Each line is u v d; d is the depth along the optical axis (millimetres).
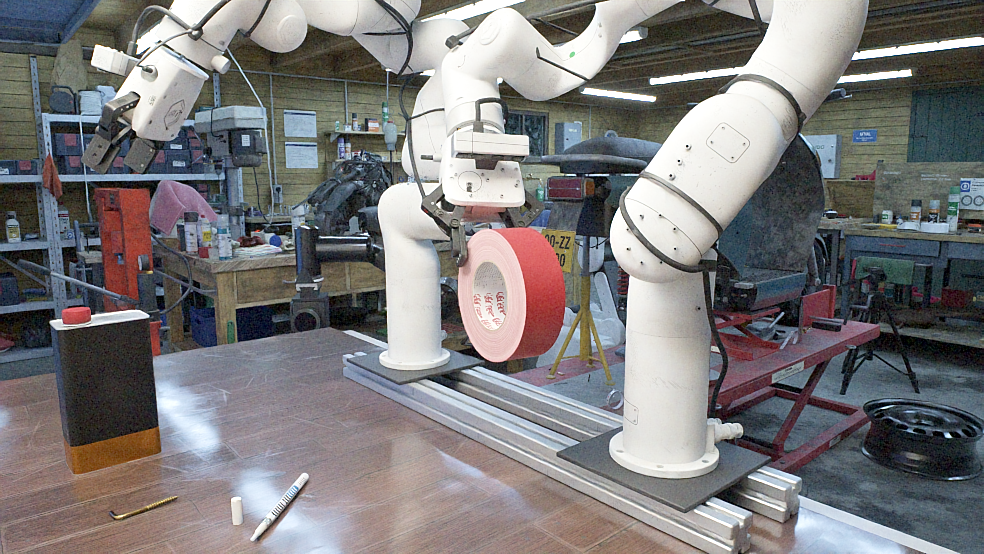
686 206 596
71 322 791
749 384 2244
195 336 3518
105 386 815
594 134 8358
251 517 709
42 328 4384
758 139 568
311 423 982
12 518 700
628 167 1958
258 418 1001
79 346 790
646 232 614
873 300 3582
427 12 3751
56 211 4281
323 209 3345
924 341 4589
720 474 708
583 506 733
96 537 665
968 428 2612
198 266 2849
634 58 5349
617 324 3324
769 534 671
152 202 3316
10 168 4121
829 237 5472
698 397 708
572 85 848
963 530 2171
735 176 578
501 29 778
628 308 732
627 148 1971
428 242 1132
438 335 1134
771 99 622
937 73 5856
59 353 782
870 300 3575
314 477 805
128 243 2632
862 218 4924
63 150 4283
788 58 611
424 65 1127
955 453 2547
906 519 2251
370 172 3667
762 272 2689
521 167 7599
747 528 634
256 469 826
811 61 604
